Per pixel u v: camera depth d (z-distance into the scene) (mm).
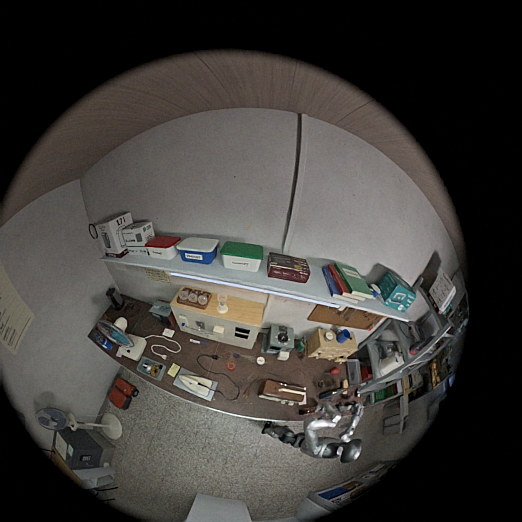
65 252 620
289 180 408
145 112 143
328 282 515
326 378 782
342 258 545
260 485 463
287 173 390
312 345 925
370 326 721
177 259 632
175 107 169
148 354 932
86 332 947
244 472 648
